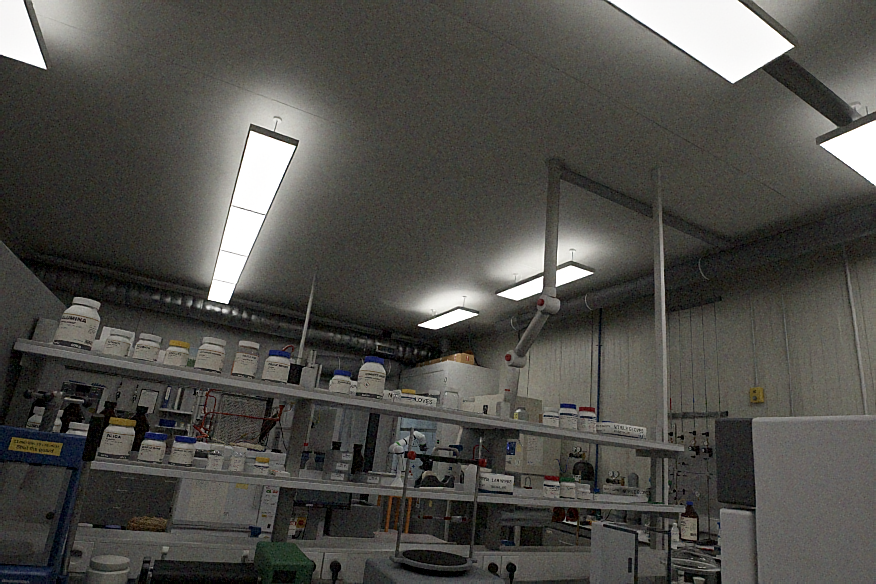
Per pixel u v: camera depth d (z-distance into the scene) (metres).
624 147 3.046
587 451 5.495
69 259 6.699
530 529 6.003
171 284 7.298
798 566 0.435
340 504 3.285
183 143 3.549
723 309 4.432
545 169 3.382
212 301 7.162
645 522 4.434
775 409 3.815
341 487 1.712
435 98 2.817
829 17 2.000
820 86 2.162
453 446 2.223
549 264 3.023
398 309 7.258
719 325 4.431
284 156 3.148
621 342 5.441
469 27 2.309
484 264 5.187
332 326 7.944
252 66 2.713
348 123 3.129
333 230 4.774
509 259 4.982
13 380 1.445
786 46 1.910
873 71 2.229
